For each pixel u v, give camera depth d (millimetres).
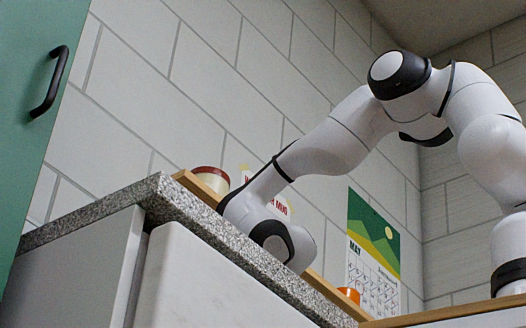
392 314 2757
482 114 1498
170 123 2208
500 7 3403
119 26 2181
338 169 1761
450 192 3155
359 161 1767
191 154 2232
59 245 1150
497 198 1443
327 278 2538
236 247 1160
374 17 3480
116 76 2105
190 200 1118
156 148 2130
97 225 1118
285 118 2663
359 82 3164
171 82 2271
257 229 1725
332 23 3156
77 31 1304
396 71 1646
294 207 2530
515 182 1396
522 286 1261
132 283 1046
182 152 2205
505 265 1310
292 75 2790
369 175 2972
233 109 2456
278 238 1736
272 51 2742
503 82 3285
